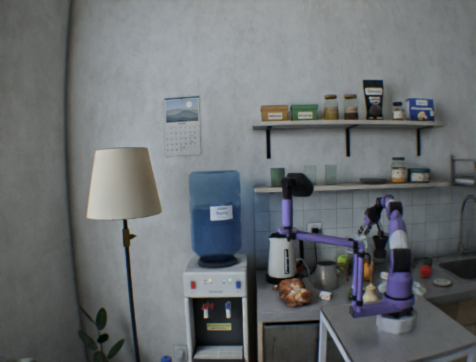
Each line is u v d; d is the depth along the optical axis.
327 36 1.857
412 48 1.836
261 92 1.897
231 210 1.623
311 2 1.845
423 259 1.652
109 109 1.938
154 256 1.989
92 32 1.908
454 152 1.869
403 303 1.009
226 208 1.607
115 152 1.319
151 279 2.000
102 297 2.024
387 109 1.872
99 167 1.329
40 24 1.568
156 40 1.898
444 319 1.042
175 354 2.020
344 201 1.911
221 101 1.909
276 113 1.745
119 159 1.318
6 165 1.358
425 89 1.851
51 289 1.722
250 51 1.882
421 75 1.846
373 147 1.892
